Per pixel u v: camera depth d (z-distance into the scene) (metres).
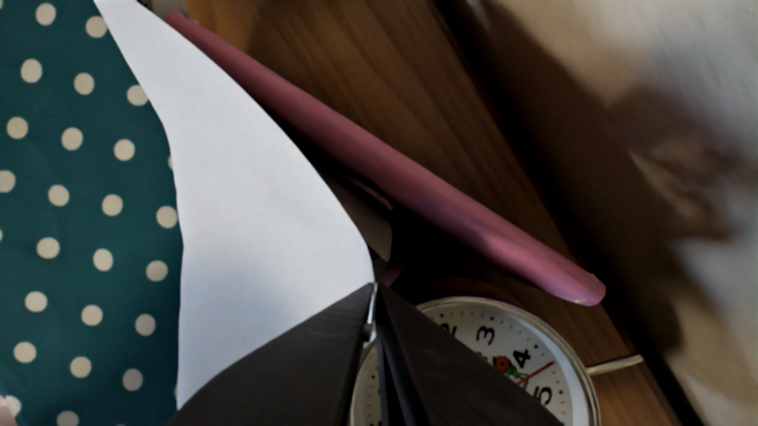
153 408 0.246
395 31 0.246
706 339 0.213
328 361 0.064
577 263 0.249
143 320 0.245
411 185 0.144
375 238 0.187
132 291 0.245
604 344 0.250
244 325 0.188
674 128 0.156
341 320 0.081
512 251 0.142
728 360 0.205
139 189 0.244
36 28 0.242
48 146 0.243
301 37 0.246
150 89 0.182
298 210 0.142
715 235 0.166
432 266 0.248
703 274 0.187
